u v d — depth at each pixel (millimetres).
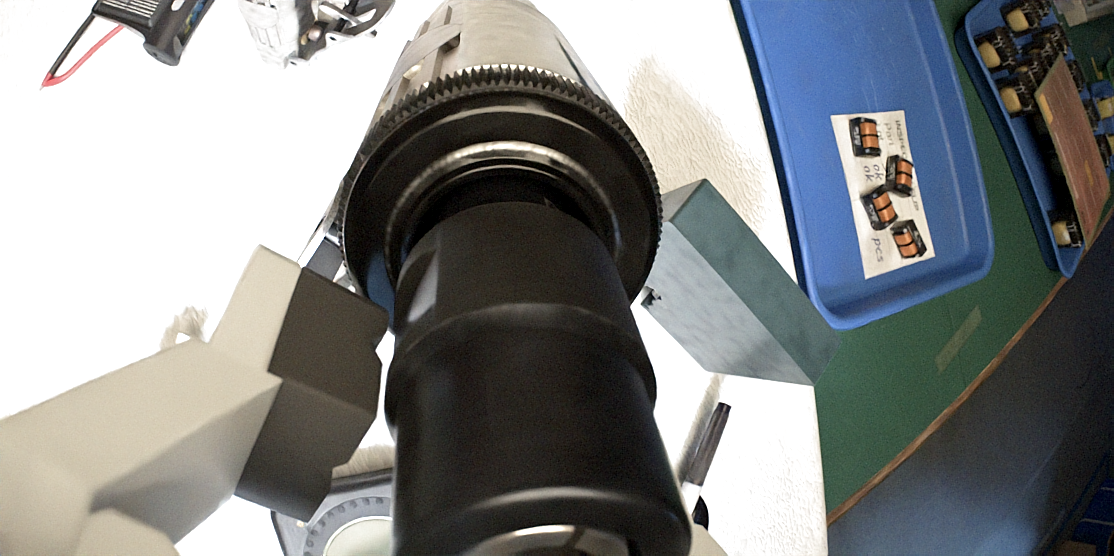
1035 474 1651
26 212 231
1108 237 1994
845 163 428
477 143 61
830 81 433
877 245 432
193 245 265
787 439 358
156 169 261
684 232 235
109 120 252
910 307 447
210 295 266
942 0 510
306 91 288
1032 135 544
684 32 359
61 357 234
